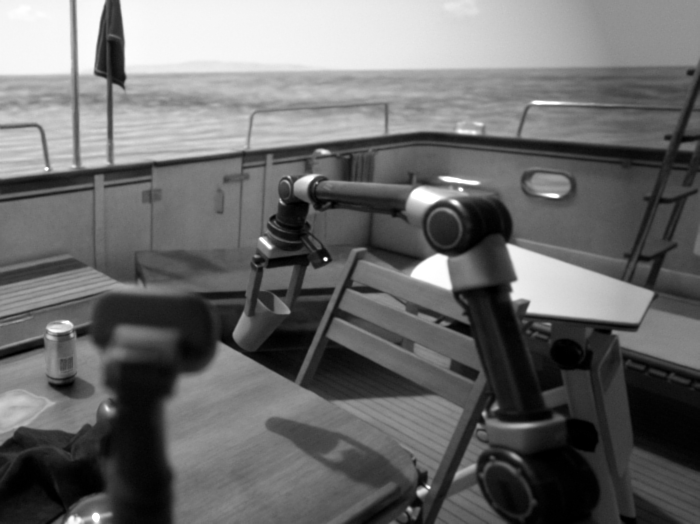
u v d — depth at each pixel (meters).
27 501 0.830
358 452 0.943
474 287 0.576
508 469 0.542
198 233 3.471
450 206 0.592
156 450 0.262
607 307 1.483
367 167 4.143
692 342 2.091
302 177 0.882
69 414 1.059
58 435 0.977
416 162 4.601
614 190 3.623
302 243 0.913
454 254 0.593
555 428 0.534
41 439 0.935
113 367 0.262
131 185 3.131
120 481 0.269
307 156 3.884
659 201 2.435
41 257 2.911
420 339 1.393
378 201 0.711
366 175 4.157
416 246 4.143
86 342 1.341
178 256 2.894
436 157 4.541
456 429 1.252
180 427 1.016
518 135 4.097
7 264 2.814
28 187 2.792
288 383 1.154
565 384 1.504
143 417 0.258
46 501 0.835
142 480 0.265
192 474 0.897
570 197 3.825
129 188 3.127
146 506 0.268
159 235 3.307
